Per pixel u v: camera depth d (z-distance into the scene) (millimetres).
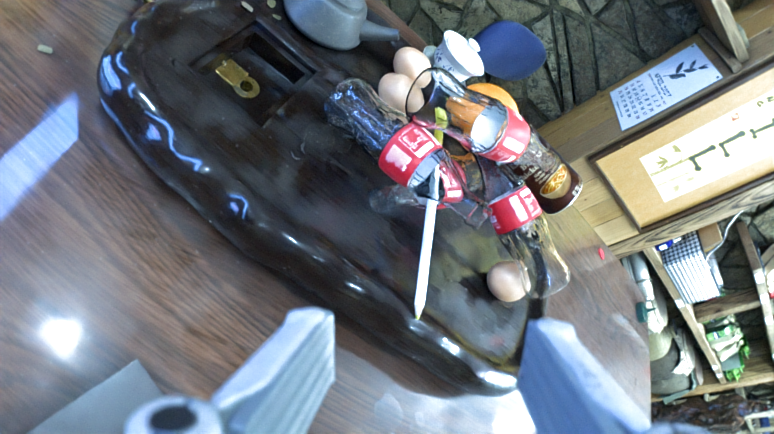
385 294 305
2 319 171
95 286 220
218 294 277
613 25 1019
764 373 1746
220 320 270
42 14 245
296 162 316
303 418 85
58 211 218
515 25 994
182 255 270
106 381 189
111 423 180
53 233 211
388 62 461
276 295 308
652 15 942
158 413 53
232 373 260
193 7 298
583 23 1067
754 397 2243
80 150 242
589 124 1170
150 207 266
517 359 390
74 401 172
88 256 223
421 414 348
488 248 440
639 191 1115
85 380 193
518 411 435
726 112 803
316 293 304
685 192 1046
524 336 419
